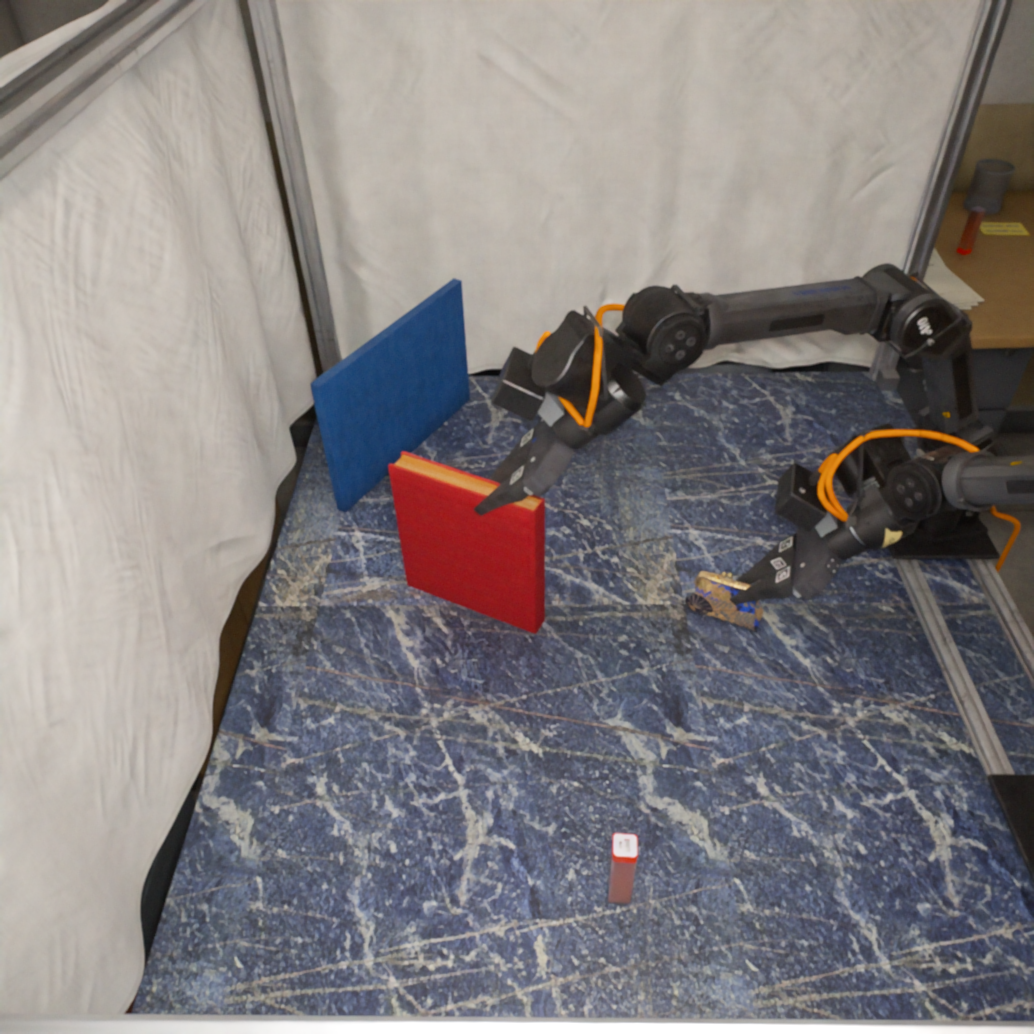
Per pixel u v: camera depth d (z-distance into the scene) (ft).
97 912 2.382
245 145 3.772
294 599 3.733
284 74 3.822
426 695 3.348
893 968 2.582
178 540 3.180
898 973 2.571
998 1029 0.511
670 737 3.185
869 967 2.586
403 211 4.399
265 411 4.068
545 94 4.007
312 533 4.037
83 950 2.306
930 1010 2.496
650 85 3.953
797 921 2.689
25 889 2.062
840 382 4.851
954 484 2.690
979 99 3.845
